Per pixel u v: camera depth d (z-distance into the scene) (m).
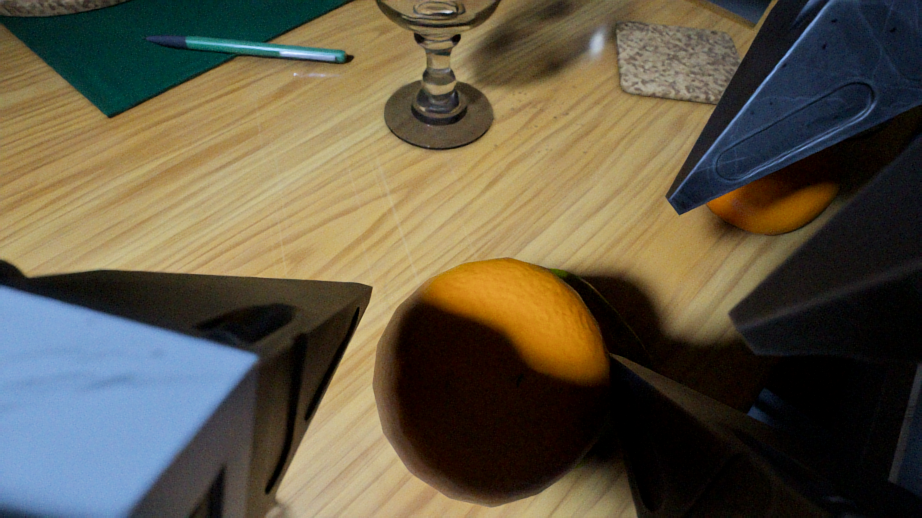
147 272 0.062
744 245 0.226
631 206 0.237
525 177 0.246
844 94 0.084
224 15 0.322
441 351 0.086
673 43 0.322
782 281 0.051
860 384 0.202
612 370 0.105
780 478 0.053
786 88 0.085
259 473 0.053
